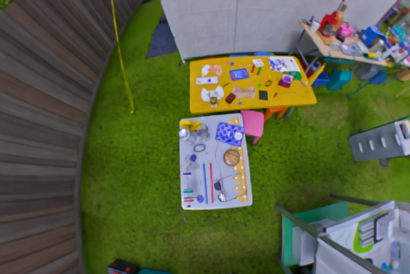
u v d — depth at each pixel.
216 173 0.742
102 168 1.456
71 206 1.142
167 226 1.185
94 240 1.138
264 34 1.339
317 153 1.257
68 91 1.287
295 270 0.870
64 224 0.966
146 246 1.125
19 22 0.481
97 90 1.843
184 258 1.061
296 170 1.231
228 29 1.290
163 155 1.438
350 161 1.155
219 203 0.688
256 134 1.108
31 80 0.762
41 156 0.883
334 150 1.238
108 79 1.945
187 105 1.596
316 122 1.358
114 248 1.099
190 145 0.808
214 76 1.078
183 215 1.218
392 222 0.307
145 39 2.203
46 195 0.858
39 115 0.886
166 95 1.657
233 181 0.719
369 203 0.613
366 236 0.376
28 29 0.598
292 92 0.982
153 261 1.058
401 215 0.357
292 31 1.247
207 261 1.039
